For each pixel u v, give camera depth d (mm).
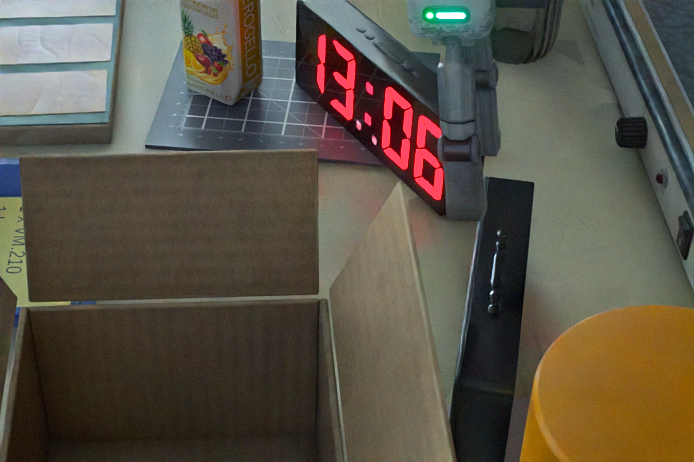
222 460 622
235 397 616
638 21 867
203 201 569
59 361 591
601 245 766
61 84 843
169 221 569
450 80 542
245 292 581
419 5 520
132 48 909
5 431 515
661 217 789
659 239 773
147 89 871
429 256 752
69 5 921
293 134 832
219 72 833
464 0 514
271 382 611
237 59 829
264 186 570
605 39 896
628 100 844
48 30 894
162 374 602
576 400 347
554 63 918
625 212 791
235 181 568
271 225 574
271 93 867
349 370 531
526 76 903
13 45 878
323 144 825
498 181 701
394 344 500
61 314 573
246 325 587
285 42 917
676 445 335
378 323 520
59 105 825
